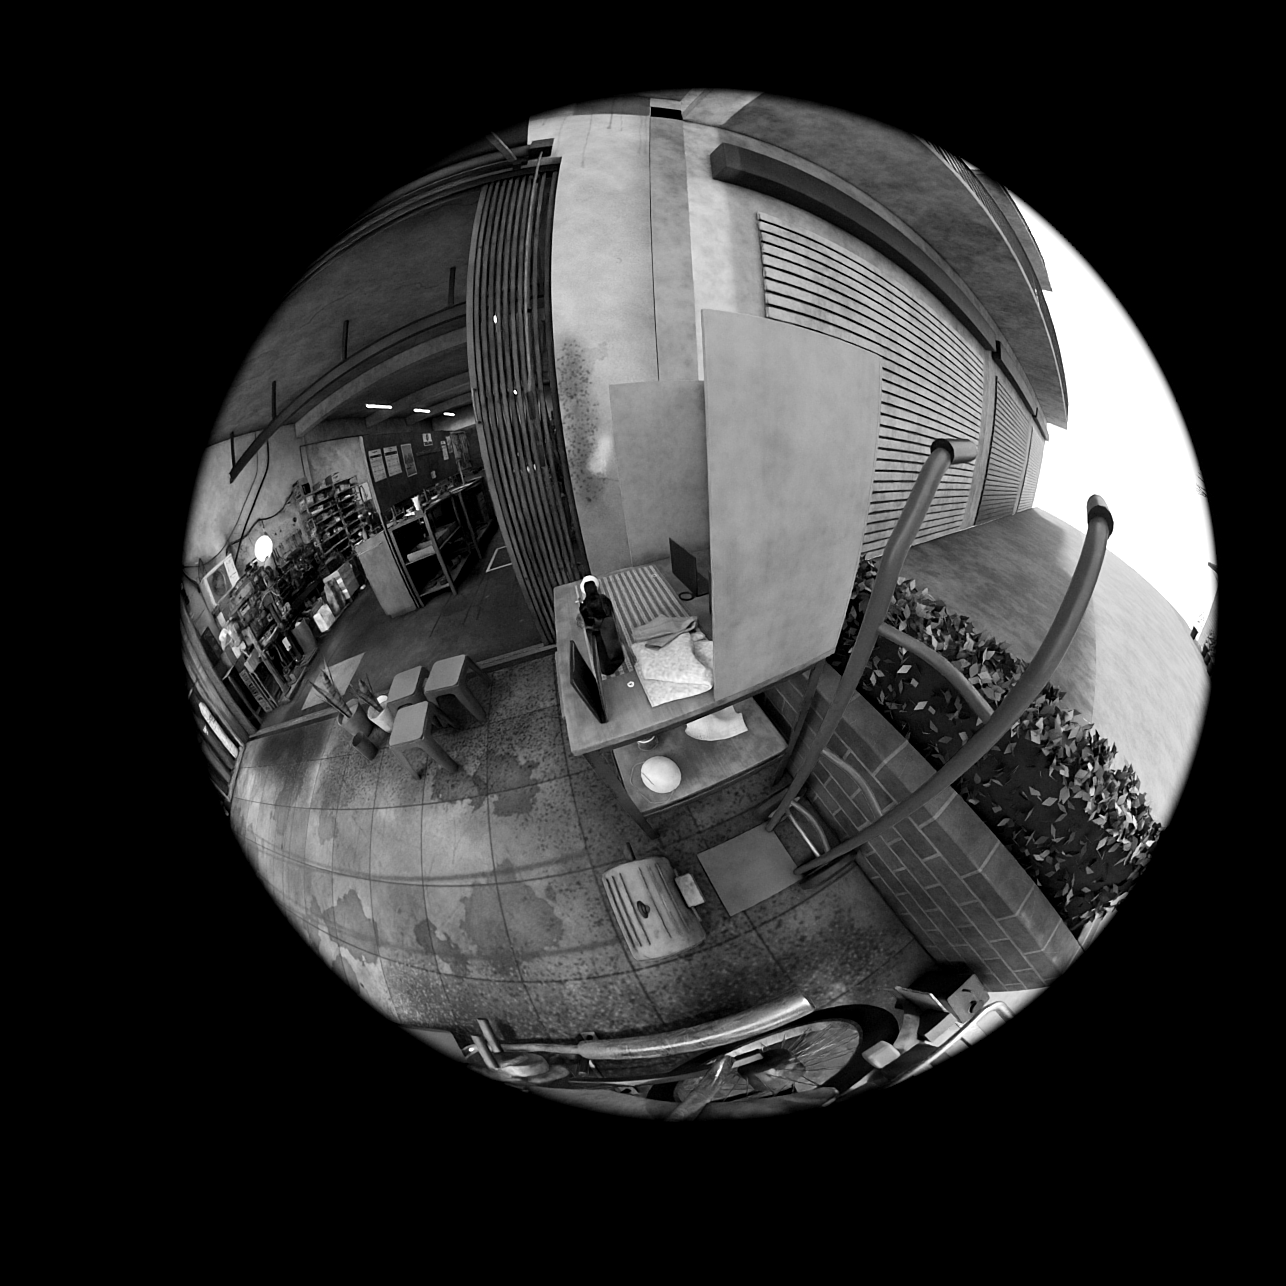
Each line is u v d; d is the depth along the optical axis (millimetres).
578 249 602
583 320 842
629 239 642
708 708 495
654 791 735
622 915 489
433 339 2170
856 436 334
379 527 1711
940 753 534
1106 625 1265
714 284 914
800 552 397
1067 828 157
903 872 485
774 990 352
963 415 2065
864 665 350
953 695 495
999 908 175
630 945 425
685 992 368
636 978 404
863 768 628
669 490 833
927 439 1997
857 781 416
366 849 464
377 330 1073
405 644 1708
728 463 289
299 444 1398
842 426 317
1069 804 174
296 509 1702
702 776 772
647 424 706
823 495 363
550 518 1340
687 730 896
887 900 533
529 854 735
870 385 298
